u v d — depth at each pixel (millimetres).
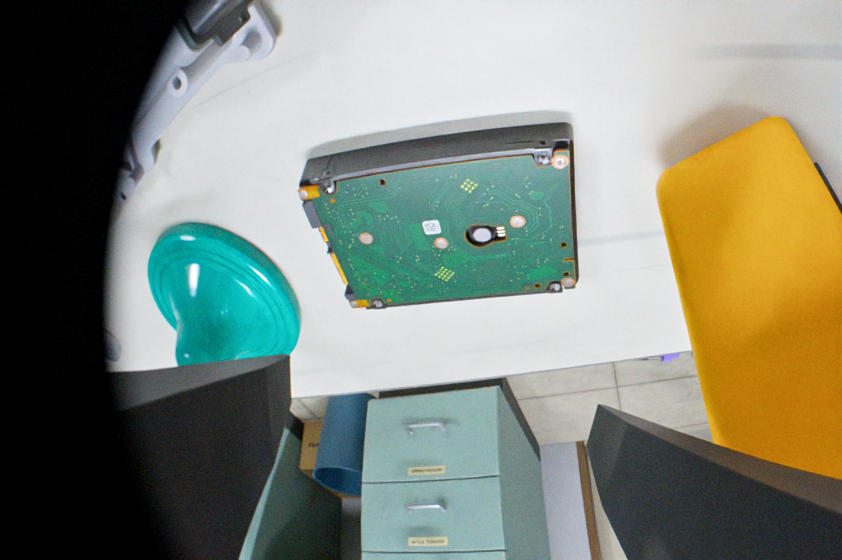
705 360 133
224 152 130
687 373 1816
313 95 130
